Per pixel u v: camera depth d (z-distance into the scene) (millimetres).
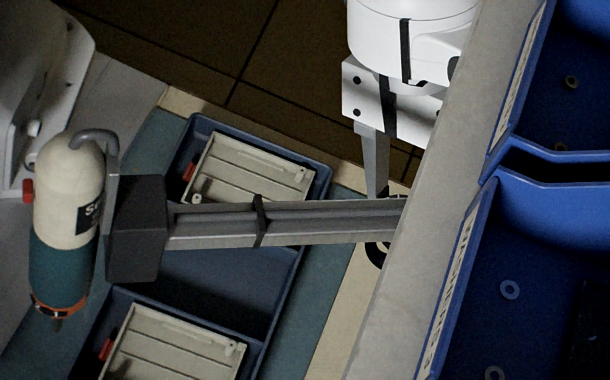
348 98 809
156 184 616
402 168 2103
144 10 2115
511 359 485
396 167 2101
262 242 653
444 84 729
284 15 2197
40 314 869
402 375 472
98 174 558
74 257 615
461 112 545
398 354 476
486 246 508
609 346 494
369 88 792
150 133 969
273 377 895
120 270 639
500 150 502
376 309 483
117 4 2105
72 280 639
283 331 916
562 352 493
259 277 929
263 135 1001
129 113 959
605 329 497
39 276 640
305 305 932
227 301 911
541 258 513
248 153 967
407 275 495
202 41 2118
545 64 569
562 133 551
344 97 810
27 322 863
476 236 469
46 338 861
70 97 941
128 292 869
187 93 1000
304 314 928
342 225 663
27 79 855
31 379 844
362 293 954
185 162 960
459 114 544
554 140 547
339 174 1003
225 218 639
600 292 506
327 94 2137
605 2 558
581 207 487
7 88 830
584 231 500
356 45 745
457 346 481
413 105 778
